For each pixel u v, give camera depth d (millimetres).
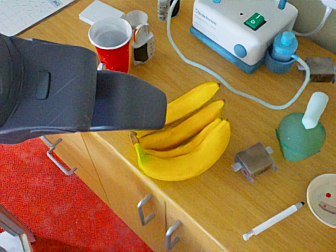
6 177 1575
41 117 272
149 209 882
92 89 279
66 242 1433
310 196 625
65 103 270
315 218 615
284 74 775
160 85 760
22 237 1308
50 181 1565
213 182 649
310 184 625
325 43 831
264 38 703
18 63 275
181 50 810
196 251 815
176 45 817
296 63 790
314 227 608
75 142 1006
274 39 737
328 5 700
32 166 1601
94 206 1508
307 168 663
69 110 269
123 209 1162
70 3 884
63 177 1574
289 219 615
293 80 766
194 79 768
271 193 638
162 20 852
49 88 274
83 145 952
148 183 662
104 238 1441
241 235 601
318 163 668
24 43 282
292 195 636
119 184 946
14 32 833
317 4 781
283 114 723
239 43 726
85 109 273
